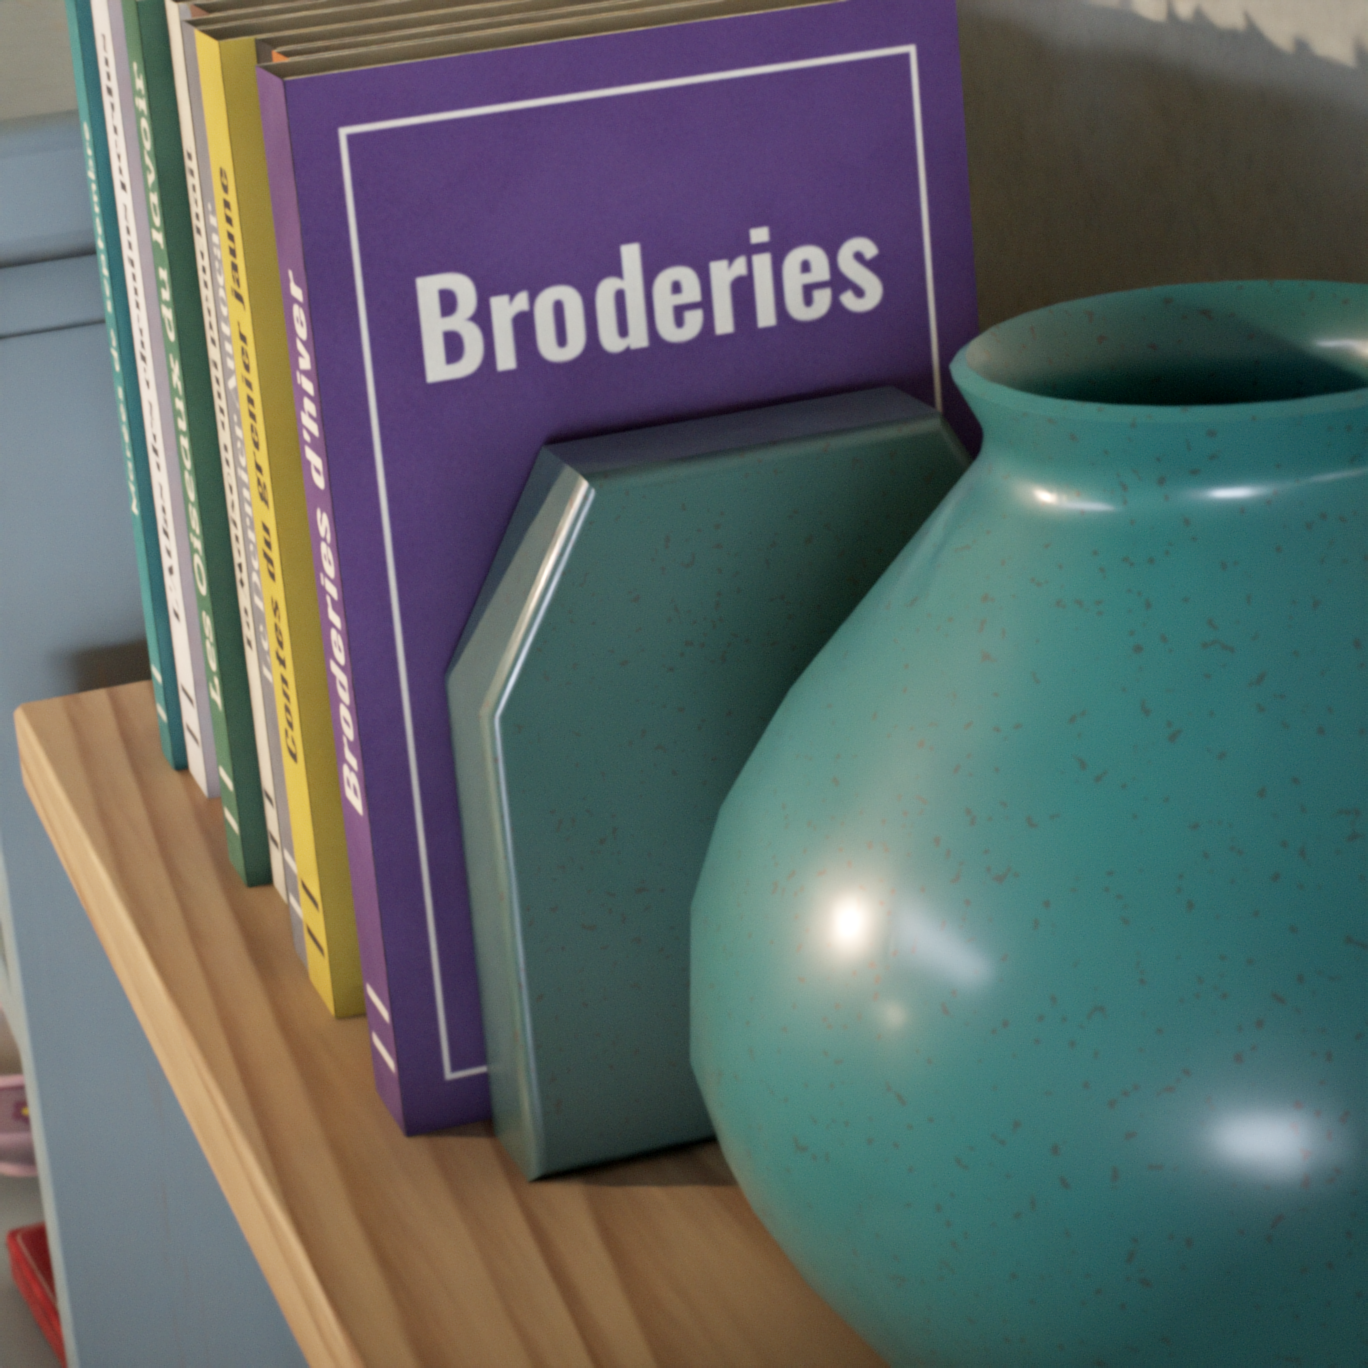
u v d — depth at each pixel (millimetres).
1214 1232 379
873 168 564
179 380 671
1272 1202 376
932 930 397
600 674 538
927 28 562
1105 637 401
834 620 547
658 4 582
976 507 426
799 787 425
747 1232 532
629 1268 525
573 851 543
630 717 541
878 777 412
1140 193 695
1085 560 407
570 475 537
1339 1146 375
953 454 548
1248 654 394
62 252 818
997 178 764
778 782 432
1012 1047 387
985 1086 389
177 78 651
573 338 556
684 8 570
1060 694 400
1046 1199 386
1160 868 385
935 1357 411
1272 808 385
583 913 545
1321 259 627
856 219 565
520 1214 545
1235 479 401
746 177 558
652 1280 520
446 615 559
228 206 598
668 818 546
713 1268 522
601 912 546
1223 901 382
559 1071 550
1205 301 456
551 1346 504
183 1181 896
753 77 555
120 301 738
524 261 551
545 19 577
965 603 417
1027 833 394
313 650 610
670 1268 523
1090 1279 386
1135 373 454
